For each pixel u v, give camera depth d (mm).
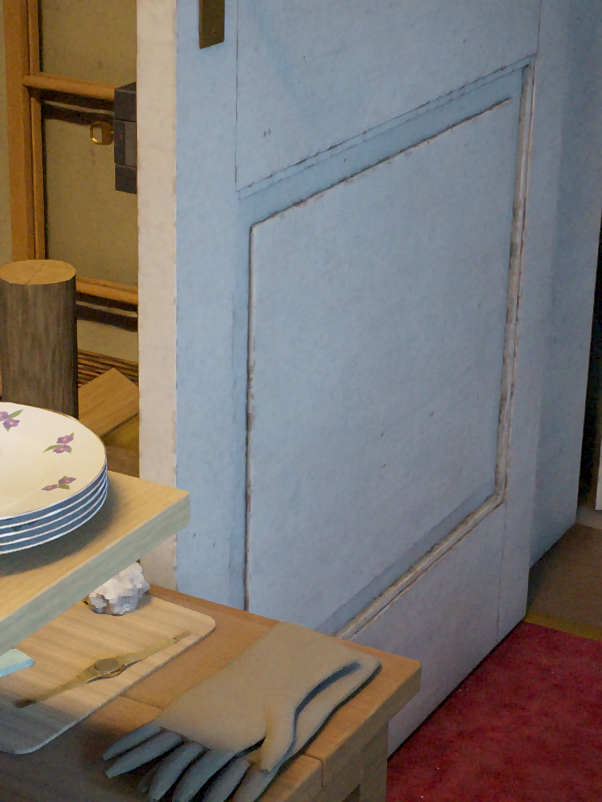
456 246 2272
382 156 2069
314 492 2073
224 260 1796
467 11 2155
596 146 2763
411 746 2434
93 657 1706
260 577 2002
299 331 1968
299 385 1992
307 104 1876
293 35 1825
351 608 2236
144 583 1780
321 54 1880
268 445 1959
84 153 2870
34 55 2812
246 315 1879
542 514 2880
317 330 2002
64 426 1293
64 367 2173
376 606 2276
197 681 1681
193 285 1757
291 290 1935
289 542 2045
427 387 2281
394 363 2186
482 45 2209
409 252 2161
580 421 2945
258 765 1546
